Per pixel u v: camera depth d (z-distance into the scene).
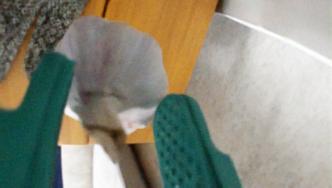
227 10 0.170
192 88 0.359
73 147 1.275
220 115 0.290
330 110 0.141
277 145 0.197
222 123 0.285
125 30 0.067
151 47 0.071
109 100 0.061
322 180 0.139
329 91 0.143
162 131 0.066
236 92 0.264
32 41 0.109
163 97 0.080
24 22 0.093
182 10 0.151
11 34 0.093
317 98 0.156
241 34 0.256
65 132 0.165
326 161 0.139
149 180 0.520
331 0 0.083
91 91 0.063
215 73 0.305
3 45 0.093
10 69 0.110
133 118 0.076
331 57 0.085
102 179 1.009
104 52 0.061
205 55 0.329
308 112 0.165
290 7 0.109
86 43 0.061
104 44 0.062
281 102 0.198
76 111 0.060
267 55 0.217
